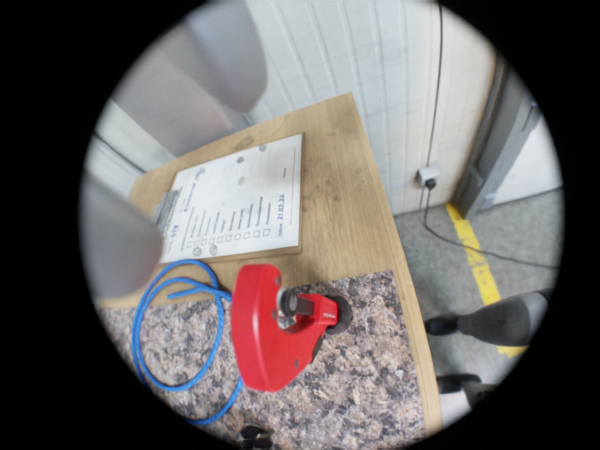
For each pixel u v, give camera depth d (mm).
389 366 185
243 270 94
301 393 195
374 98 568
